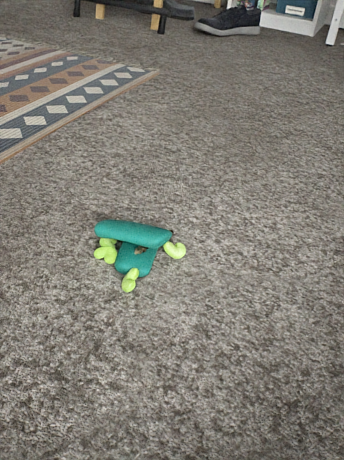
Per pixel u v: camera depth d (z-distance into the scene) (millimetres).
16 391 439
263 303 570
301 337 526
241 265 631
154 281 590
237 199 782
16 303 539
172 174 840
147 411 432
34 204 720
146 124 1029
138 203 747
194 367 480
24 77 1223
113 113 1069
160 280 593
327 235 709
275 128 1071
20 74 1242
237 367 483
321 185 849
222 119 1092
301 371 484
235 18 1891
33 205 718
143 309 547
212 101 1195
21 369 461
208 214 735
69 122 998
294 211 763
